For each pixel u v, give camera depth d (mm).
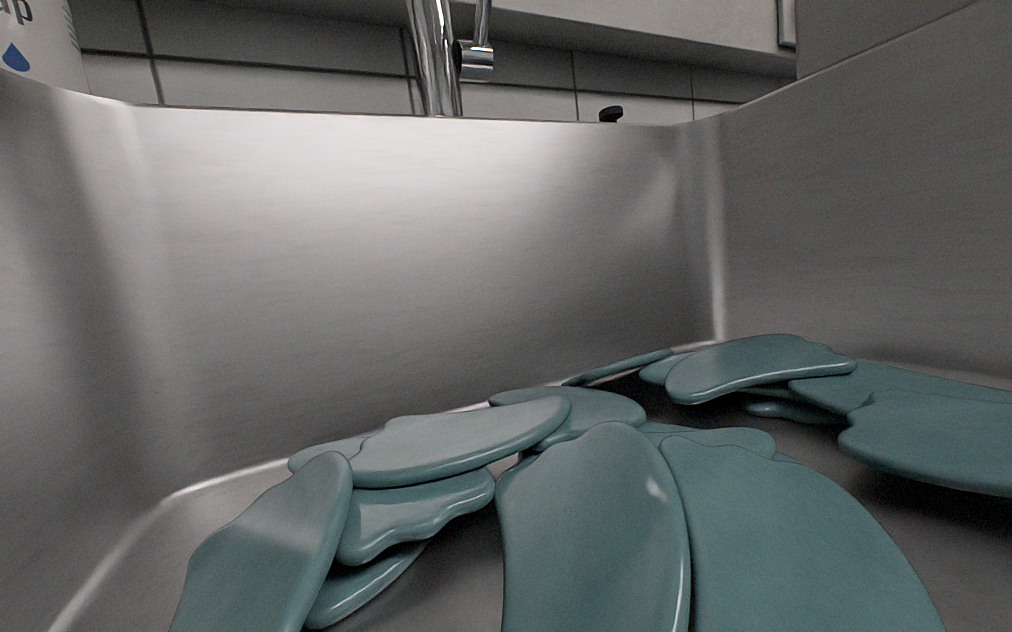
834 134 234
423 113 285
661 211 306
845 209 235
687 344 327
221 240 188
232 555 116
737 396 219
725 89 551
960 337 201
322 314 209
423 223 228
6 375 116
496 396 238
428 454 146
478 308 246
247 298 194
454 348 241
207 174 184
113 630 113
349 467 135
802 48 270
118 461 160
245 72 316
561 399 184
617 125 282
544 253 264
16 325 123
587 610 82
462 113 290
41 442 124
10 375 117
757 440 140
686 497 102
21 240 131
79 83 211
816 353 195
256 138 191
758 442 138
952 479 109
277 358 201
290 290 201
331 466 138
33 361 127
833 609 78
